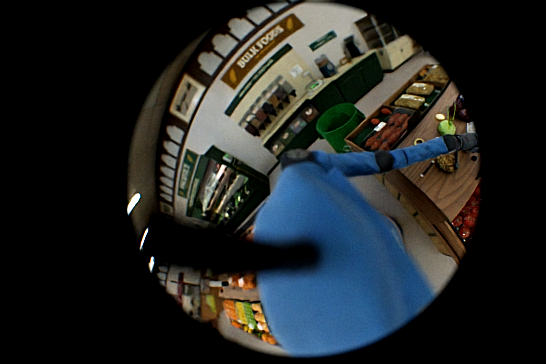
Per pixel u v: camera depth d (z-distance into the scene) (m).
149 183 1.619
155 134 1.273
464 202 0.176
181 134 1.804
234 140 2.553
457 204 0.199
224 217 3.296
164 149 1.719
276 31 1.167
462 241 0.166
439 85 0.405
